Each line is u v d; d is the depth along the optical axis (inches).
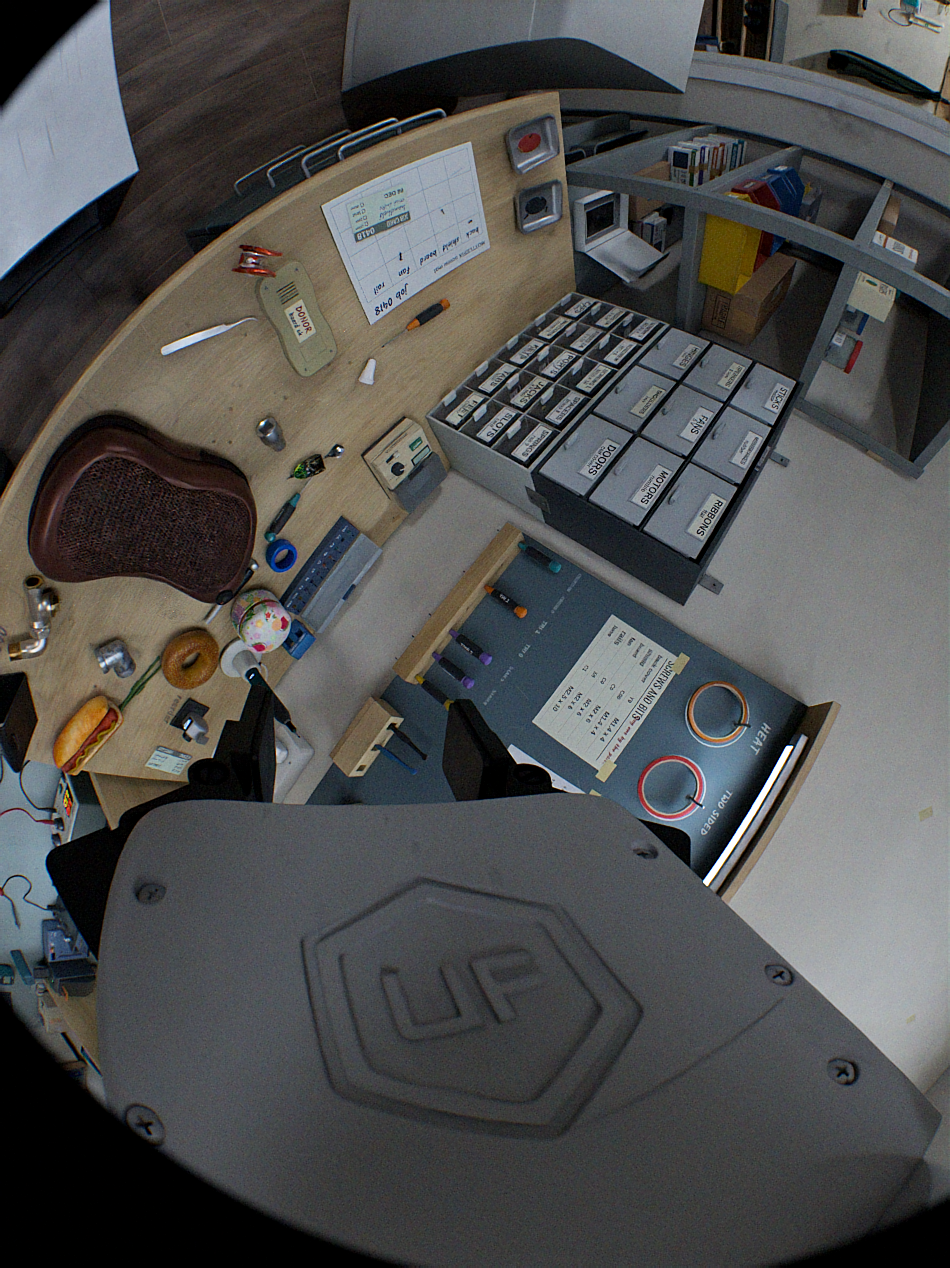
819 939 17.49
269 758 3.66
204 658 18.15
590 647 26.00
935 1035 10.91
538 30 15.29
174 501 11.96
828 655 25.50
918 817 20.09
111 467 8.87
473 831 2.48
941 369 29.34
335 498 24.10
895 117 23.56
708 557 22.01
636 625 26.46
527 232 23.73
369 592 28.96
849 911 18.05
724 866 17.85
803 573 28.02
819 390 35.41
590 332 30.04
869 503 30.14
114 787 13.55
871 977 15.33
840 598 27.08
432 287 21.60
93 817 11.76
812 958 16.91
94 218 11.08
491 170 18.96
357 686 26.05
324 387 19.37
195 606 17.44
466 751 4.75
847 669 24.99
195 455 13.62
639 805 21.90
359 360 20.40
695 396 26.76
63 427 7.62
